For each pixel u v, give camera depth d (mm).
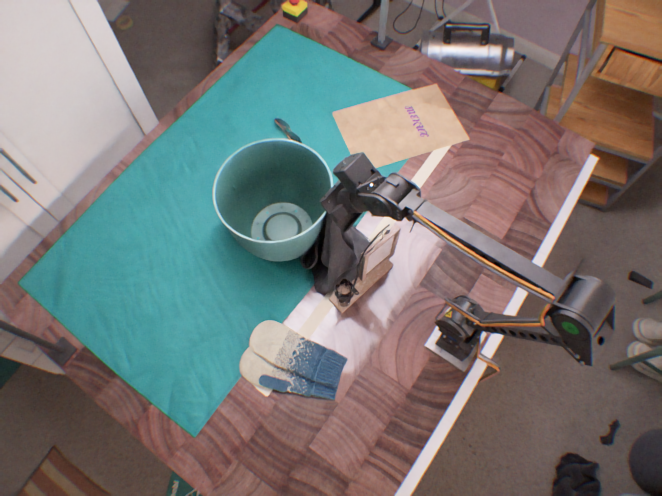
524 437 1923
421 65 1644
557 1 2410
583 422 1942
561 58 2190
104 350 1243
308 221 1389
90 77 1343
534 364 2047
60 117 1328
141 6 3011
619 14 1564
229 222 1259
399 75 1625
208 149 1504
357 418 1172
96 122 1456
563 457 1872
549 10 2479
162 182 1456
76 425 1953
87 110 1400
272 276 1327
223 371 1221
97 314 1284
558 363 2046
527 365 2046
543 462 1881
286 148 1250
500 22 2727
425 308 1286
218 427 1164
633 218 2337
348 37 1703
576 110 2023
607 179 2140
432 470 1878
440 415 1172
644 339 2046
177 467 1125
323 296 1302
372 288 1311
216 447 1145
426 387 1201
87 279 1327
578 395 1988
